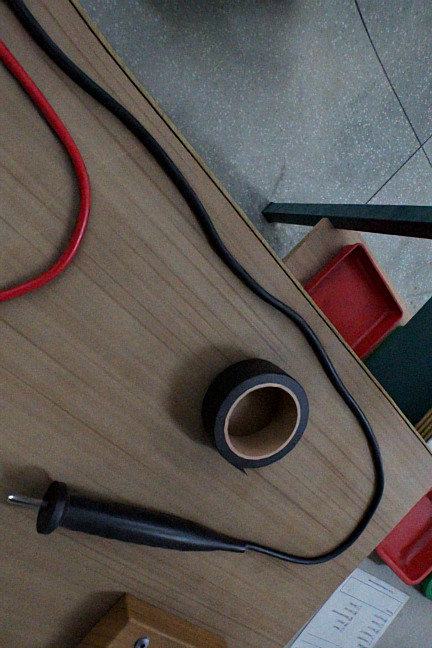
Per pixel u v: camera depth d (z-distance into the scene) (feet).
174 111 3.084
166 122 0.503
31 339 0.521
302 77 3.345
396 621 1.366
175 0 2.883
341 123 3.580
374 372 1.702
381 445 0.804
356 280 2.906
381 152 3.801
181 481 0.663
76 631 0.676
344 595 1.227
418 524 1.245
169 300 0.569
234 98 3.208
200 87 3.098
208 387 0.628
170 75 3.002
